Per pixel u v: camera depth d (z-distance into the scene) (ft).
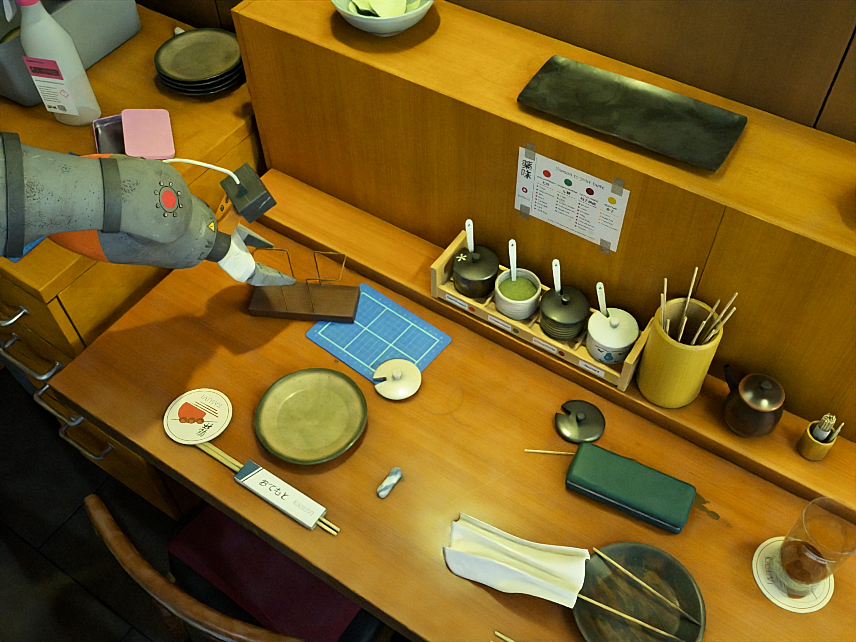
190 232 3.453
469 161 3.780
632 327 3.745
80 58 4.836
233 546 4.396
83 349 4.311
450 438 3.765
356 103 3.955
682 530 3.472
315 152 4.419
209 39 4.861
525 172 3.618
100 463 6.015
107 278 4.225
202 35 4.867
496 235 4.029
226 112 4.654
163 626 5.695
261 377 3.992
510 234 3.964
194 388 3.962
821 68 3.207
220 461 3.708
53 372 4.613
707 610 3.268
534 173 3.591
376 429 3.802
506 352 4.049
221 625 3.439
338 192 4.552
